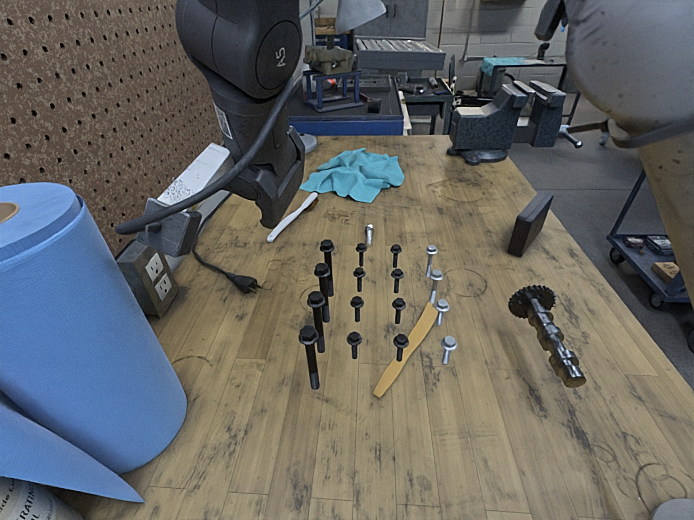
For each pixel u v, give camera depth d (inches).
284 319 20.92
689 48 4.72
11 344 9.41
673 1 4.58
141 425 13.59
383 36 178.31
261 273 24.39
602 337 19.21
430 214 30.01
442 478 13.95
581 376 14.42
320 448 14.99
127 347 12.20
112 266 11.65
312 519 13.00
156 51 21.79
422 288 22.72
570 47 5.48
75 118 15.92
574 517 12.82
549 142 37.78
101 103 17.43
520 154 128.63
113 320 11.50
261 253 26.25
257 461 14.65
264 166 14.12
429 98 73.87
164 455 14.95
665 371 17.44
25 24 13.56
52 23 14.70
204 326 20.67
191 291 23.12
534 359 18.21
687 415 15.67
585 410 15.98
